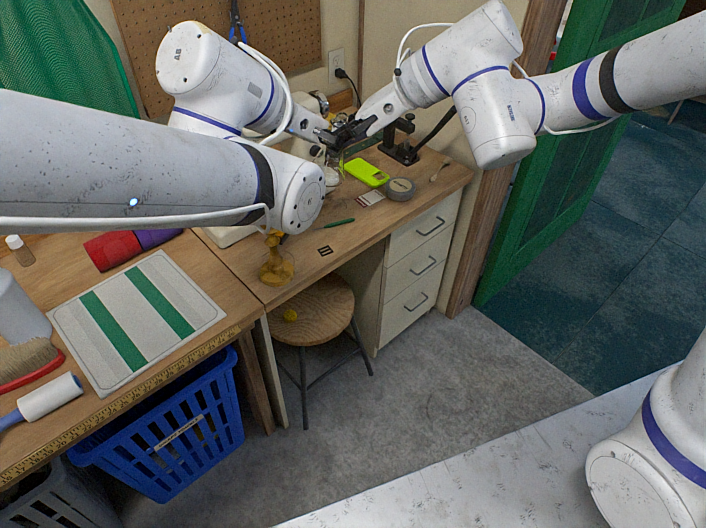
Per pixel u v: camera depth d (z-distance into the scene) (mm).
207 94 583
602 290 2141
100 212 327
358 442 1616
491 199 1534
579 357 1878
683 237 2419
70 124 296
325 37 1481
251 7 1221
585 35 1223
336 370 1821
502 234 1722
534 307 2063
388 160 1466
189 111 597
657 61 548
